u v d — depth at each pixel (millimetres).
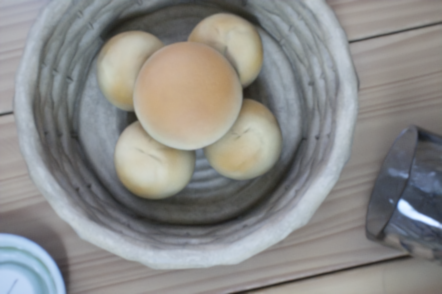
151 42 445
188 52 411
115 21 486
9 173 474
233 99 411
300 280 459
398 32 500
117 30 493
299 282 458
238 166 431
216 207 461
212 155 436
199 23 457
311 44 460
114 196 464
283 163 466
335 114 436
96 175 472
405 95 485
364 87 486
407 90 485
